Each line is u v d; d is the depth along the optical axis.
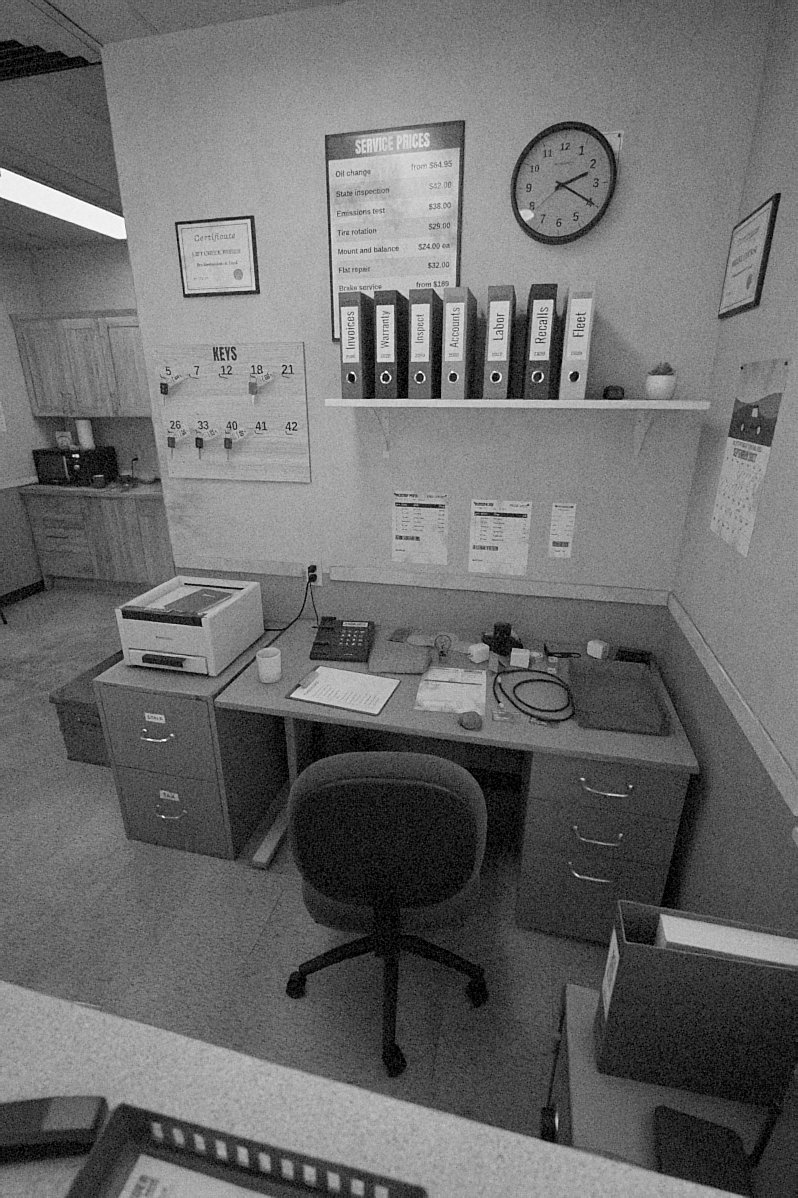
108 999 1.558
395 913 1.187
